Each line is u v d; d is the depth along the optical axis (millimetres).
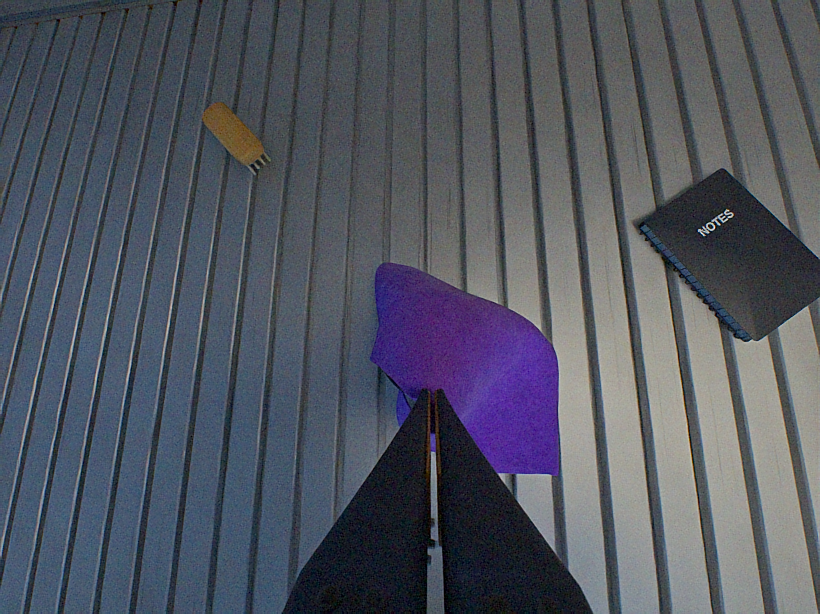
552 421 279
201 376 344
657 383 283
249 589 293
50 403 345
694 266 288
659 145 326
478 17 381
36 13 458
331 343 323
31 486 329
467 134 352
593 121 339
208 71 412
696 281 285
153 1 445
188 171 384
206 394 327
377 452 303
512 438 284
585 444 280
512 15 376
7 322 372
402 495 78
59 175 409
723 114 331
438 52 378
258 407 319
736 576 250
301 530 292
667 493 266
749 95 325
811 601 241
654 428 277
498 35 373
